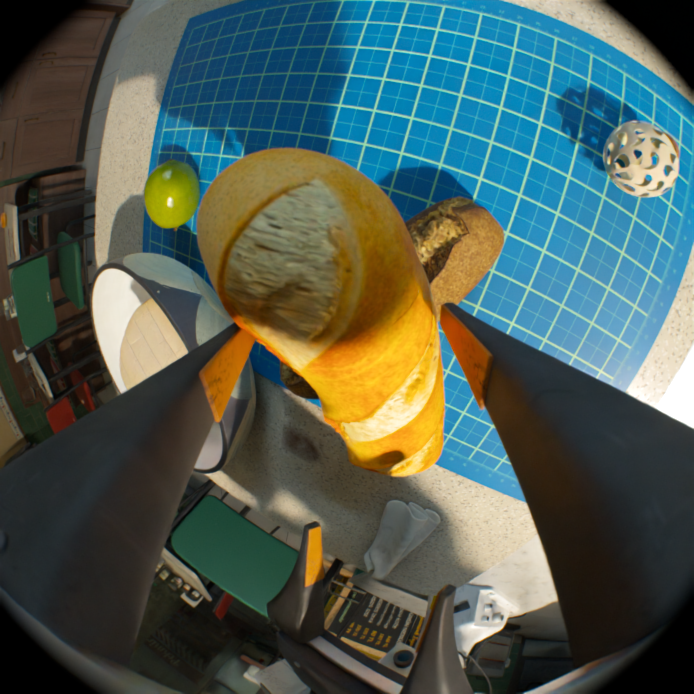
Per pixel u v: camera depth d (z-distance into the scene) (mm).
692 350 179
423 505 281
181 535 645
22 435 1907
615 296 144
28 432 1993
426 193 176
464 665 311
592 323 158
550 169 136
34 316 872
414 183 177
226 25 163
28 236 1488
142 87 228
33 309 856
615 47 67
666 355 136
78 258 1053
